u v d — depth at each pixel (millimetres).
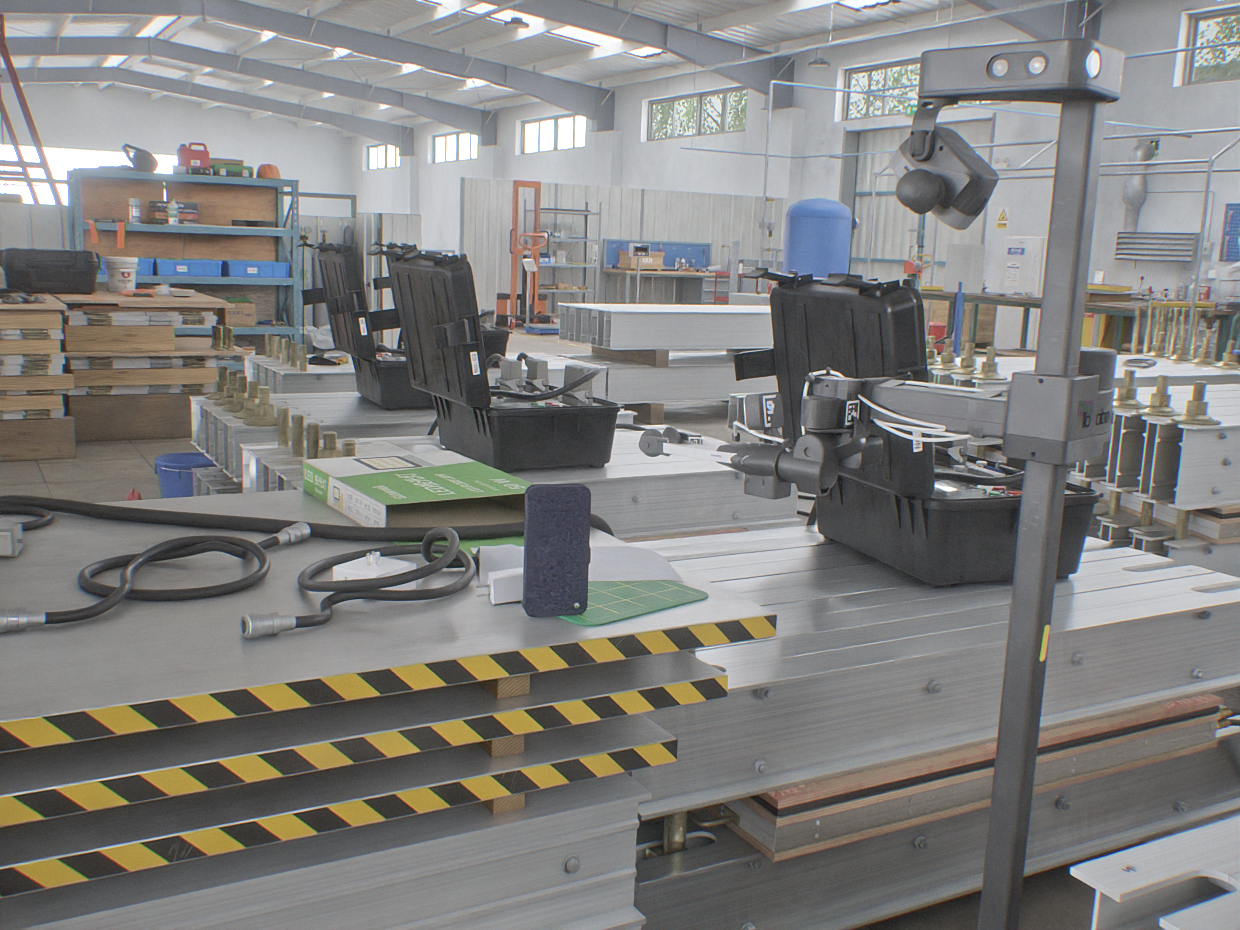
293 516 2100
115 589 1598
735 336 8463
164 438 6896
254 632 1453
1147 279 14130
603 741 1589
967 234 16961
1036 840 2253
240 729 1391
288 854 1423
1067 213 1323
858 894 2050
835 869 2013
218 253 10376
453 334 3158
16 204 9675
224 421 4108
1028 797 1454
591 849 1630
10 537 1773
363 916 1481
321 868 1405
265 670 1363
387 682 1391
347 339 4481
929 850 2116
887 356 2228
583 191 17841
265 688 1323
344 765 1385
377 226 10512
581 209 17877
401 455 2379
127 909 1303
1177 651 2358
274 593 1652
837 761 1971
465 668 1437
